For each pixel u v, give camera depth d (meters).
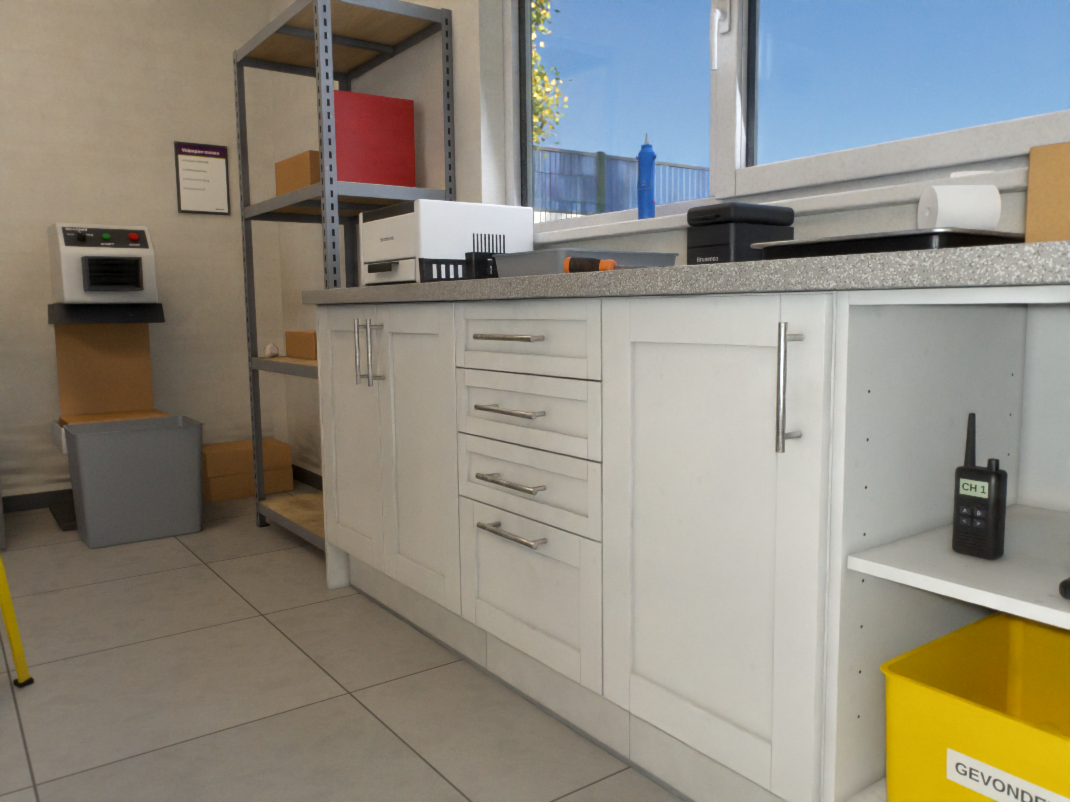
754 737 1.213
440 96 2.804
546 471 1.593
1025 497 1.365
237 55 3.080
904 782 1.087
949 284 0.892
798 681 1.141
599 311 1.420
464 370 1.795
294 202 2.727
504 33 2.626
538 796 1.454
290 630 2.223
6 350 3.536
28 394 3.596
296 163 2.969
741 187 1.891
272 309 4.181
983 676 1.264
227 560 2.855
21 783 1.513
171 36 3.808
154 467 3.096
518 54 2.620
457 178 2.756
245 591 2.537
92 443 2.964
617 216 2.266
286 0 3.851
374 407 2.177
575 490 1.524
